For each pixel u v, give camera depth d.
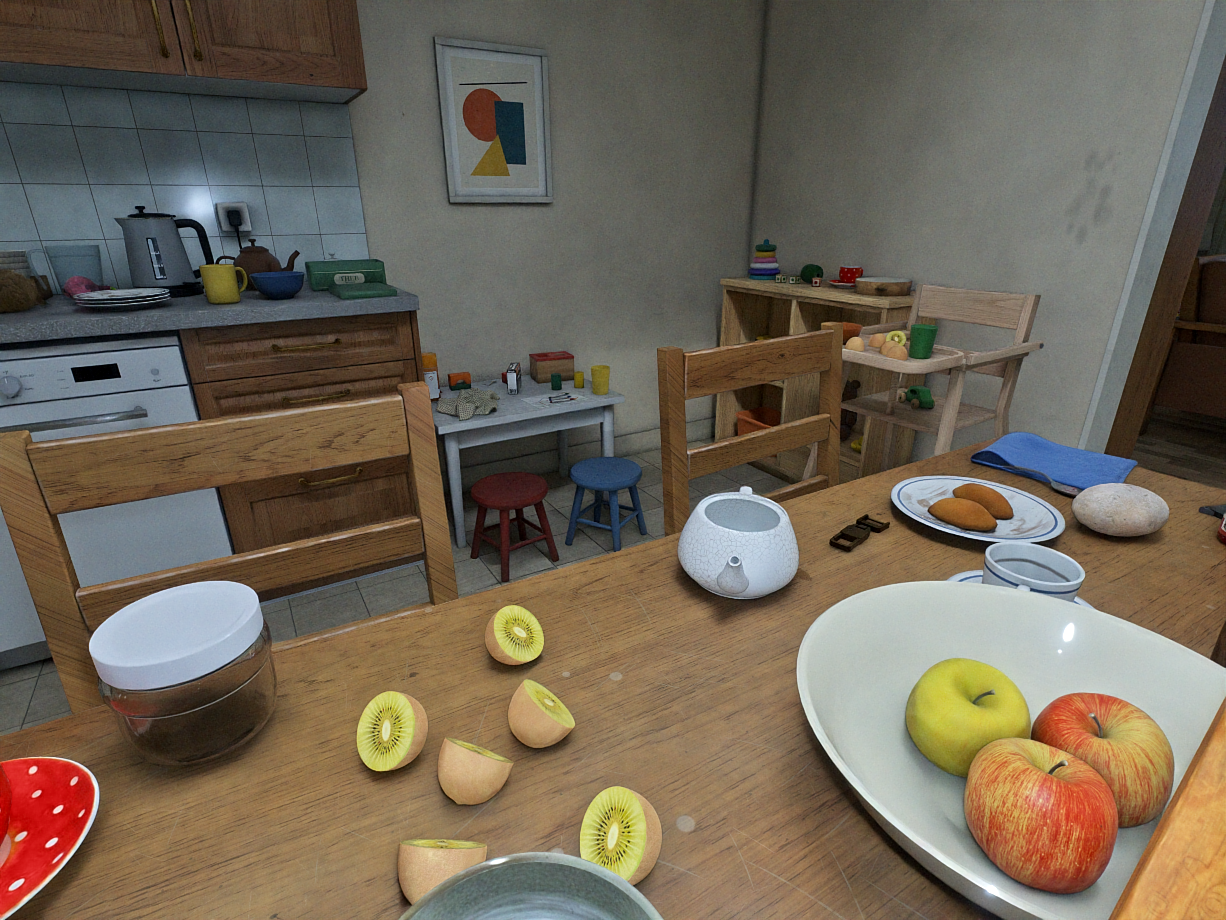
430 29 2.182
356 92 1.909
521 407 2.307
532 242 2.602
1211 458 3.119
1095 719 0.403
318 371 1.810
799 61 2.705
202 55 1.655
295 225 2.160
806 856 0.409
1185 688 0.446
